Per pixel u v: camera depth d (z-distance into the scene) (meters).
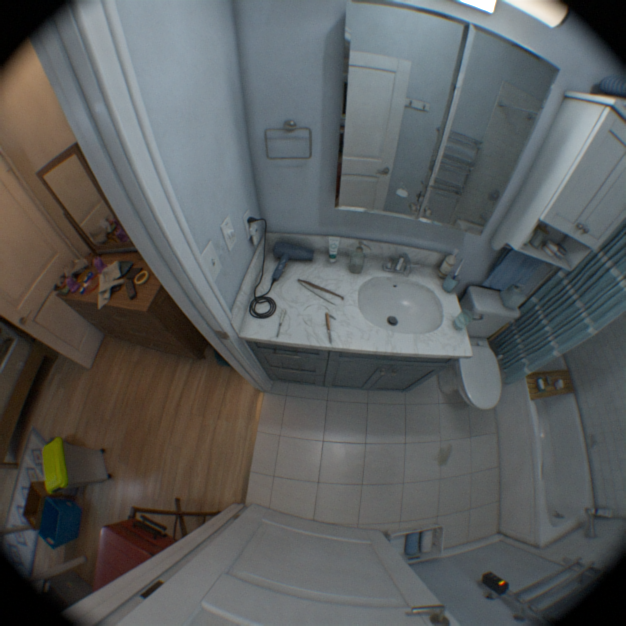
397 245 1.014
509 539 0.601
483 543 0.676
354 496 1.093
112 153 0.203
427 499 1.027
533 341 1.057
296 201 0.898
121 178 0.247
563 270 0.781
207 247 0.558
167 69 0.198
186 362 1.633
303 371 1.190
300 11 0.252
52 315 1.043
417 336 0.836
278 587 0.329
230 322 0.755
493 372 1.120
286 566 0.453
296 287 0.977
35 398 1.142
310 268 1.047
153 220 0.335
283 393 1.526
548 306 0.924
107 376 1.475
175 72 0.219
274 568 0.425
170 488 1.028
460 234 0.891
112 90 0.129
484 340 1.314
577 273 0.681
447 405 1.431
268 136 0.647
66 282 0.915
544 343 0.933
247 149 0.670
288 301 0.933
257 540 0.605
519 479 0.816
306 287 0.973
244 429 1.359
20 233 0.644
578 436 0.742
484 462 1.116
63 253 1.107
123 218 0.325
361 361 0.968
